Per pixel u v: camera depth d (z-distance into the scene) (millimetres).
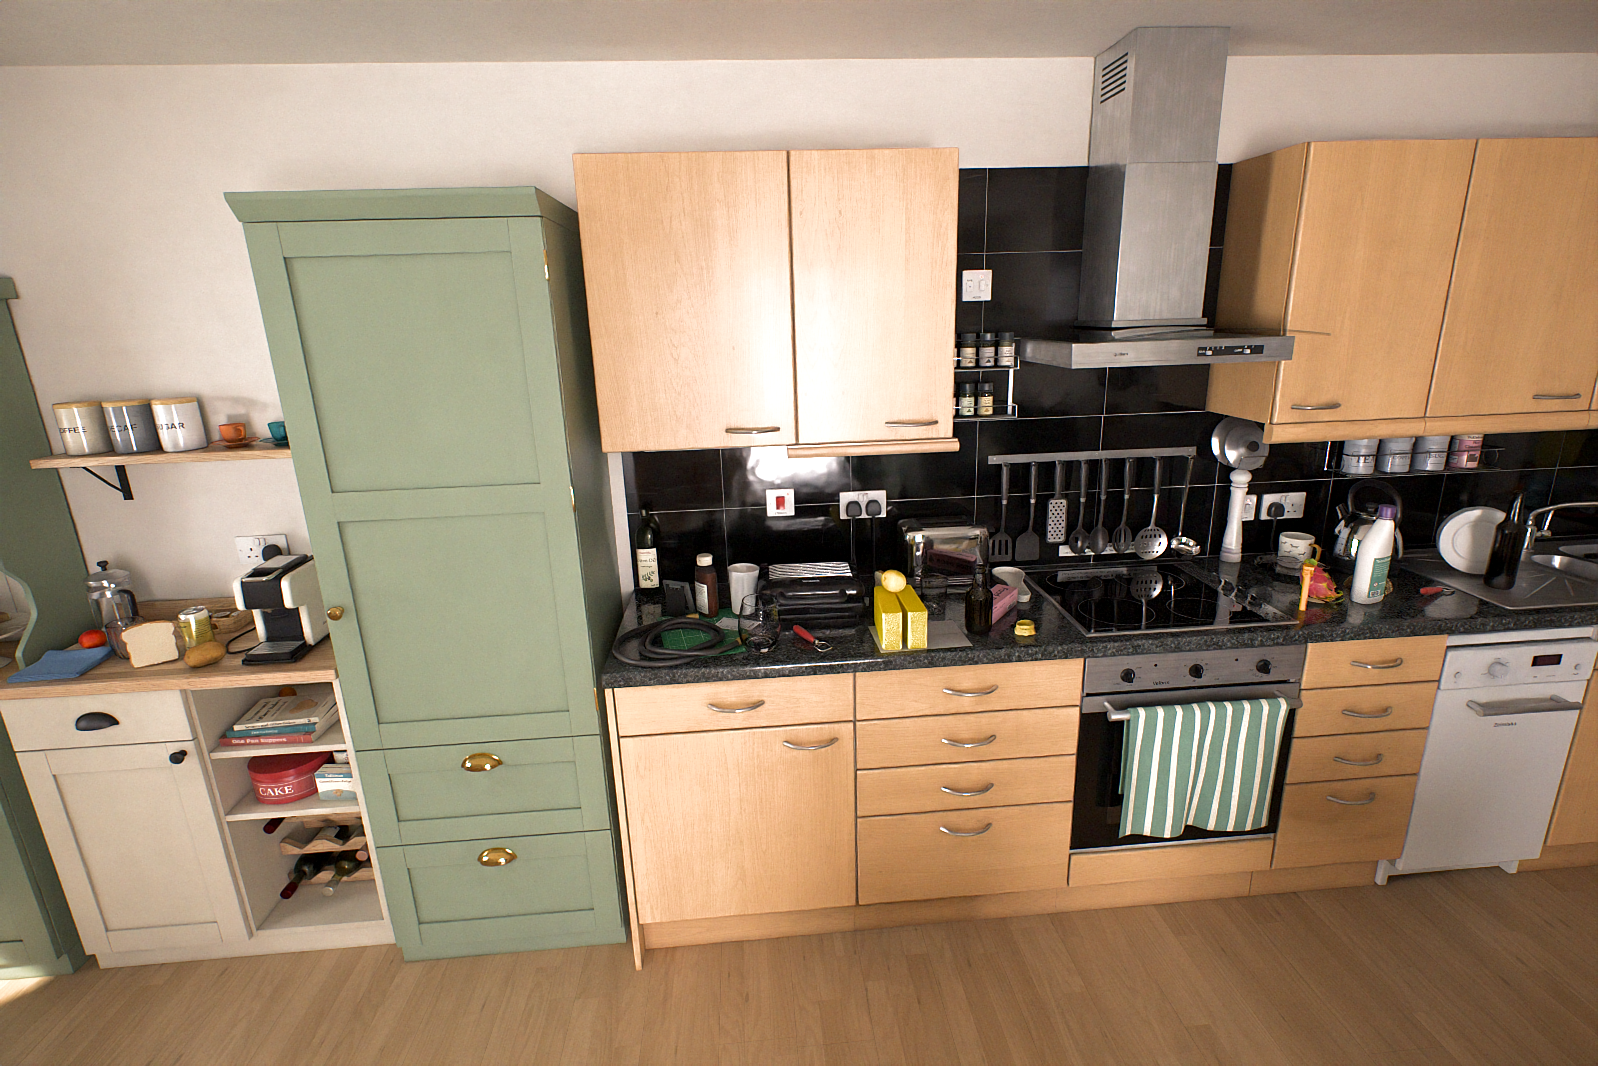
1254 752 1980
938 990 2015
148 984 2109
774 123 2100
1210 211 2019
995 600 2095
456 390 1734
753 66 2059
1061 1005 1961
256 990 2079
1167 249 2036
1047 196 2200
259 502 2261
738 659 1901
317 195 1569
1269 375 2112
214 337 2131
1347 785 2131
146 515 2245
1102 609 2128
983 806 2053
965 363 2260
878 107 2111
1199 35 1906
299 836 2387
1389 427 2134
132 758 1975
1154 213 2009
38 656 2091
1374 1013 1913
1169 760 1974
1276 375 2092
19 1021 2008
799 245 1883
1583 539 2602
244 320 2125
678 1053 1865
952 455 2383
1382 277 2022
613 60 2023
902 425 1992
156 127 1985
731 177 1830
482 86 2020
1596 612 2024
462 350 1712
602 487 2186
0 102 1943
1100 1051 1838
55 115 1960
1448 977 2006
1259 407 2160
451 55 1946
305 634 2048
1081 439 2403
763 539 2407
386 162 2050
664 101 2064
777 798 1994
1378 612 2061
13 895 2041
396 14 1676
